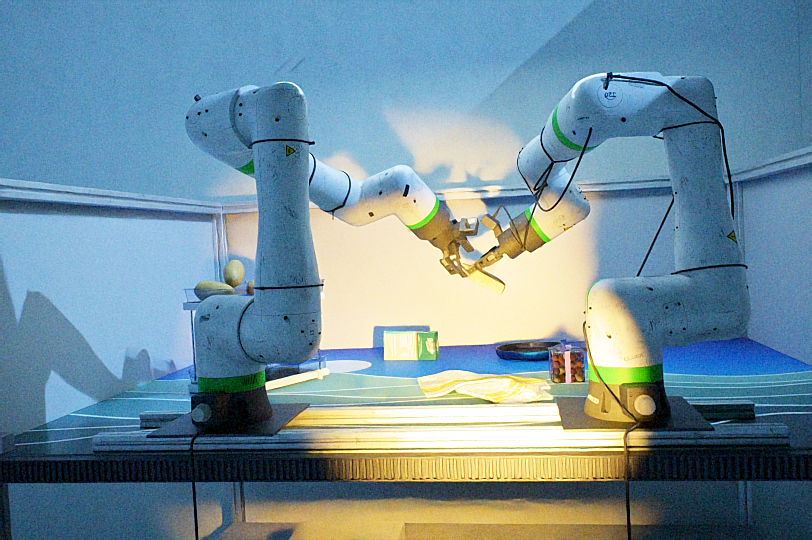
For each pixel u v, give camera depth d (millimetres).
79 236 1872
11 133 3019
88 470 1395
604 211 2519
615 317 1316
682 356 2147
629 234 2511
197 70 2859
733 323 1342
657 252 2500
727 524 2577
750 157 2508
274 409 1558
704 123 1399
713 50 2514
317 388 1951
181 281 2425
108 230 2006
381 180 1699
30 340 1667
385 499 2800
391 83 2722
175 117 2885
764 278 2239
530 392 1685
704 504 2588
